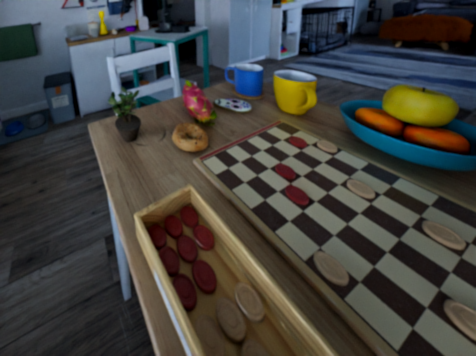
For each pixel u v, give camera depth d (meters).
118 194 0.364
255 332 0.197
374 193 0.298
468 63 1.971
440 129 0.339
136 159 0.439
